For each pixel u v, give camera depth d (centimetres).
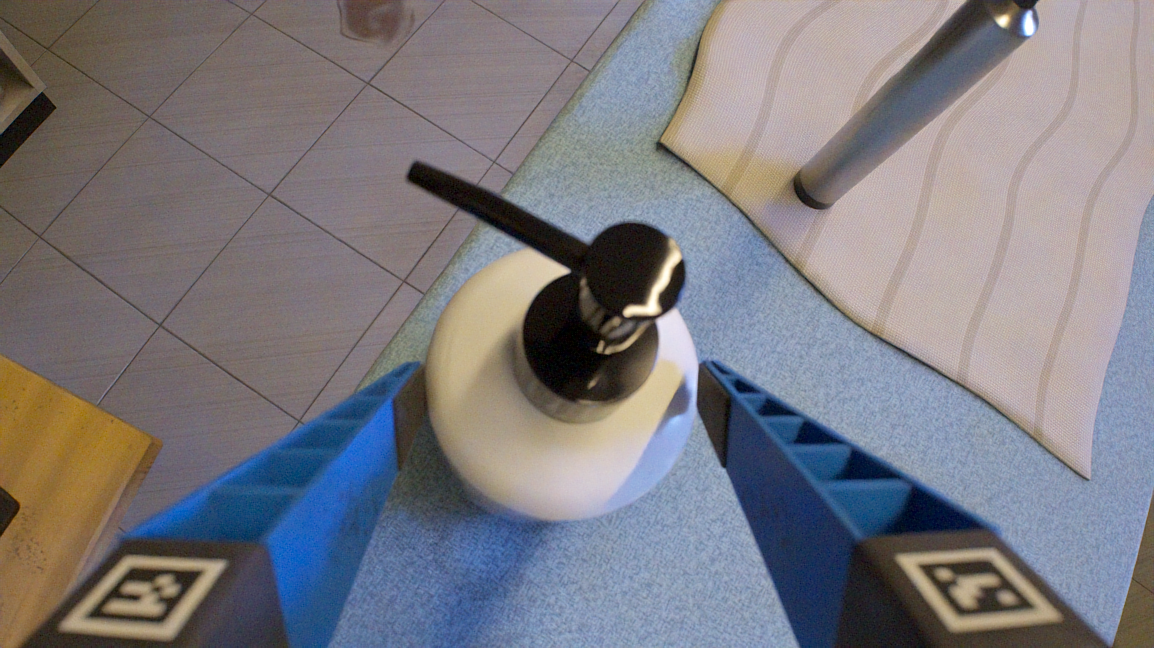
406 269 120.0
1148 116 39.5
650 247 10.5
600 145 31.7
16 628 20.8
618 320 10.7
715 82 33.2
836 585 8.3
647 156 31.9
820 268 31.4
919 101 23.8
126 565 7.1
